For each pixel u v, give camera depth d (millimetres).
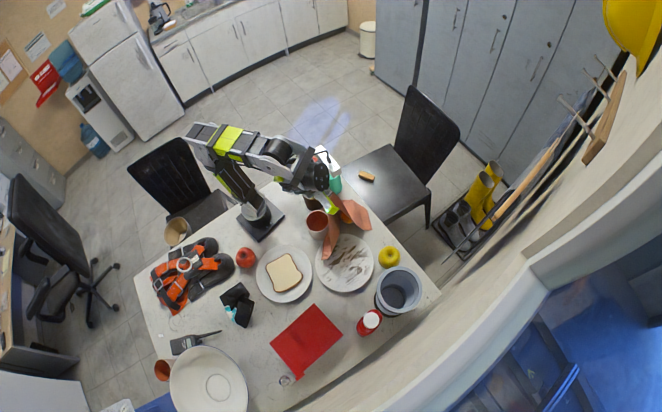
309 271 872
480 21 1211
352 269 875
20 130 1515
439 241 1659
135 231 1872
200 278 883
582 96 655
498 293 375
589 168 328
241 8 2090
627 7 191
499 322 322
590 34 692
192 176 1317
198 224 1354
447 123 1072
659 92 133
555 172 904
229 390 694
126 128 2304
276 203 1028
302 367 679
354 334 777
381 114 2249
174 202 1357
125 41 1547
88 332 1436
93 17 1200
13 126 1412
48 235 941
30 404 601
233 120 2377
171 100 2255
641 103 193
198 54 2180
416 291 730
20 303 1216
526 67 1138
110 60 1558
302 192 648
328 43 2946
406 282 780
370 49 2586
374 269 875
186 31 1931
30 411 563
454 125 1038
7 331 713
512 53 1165
